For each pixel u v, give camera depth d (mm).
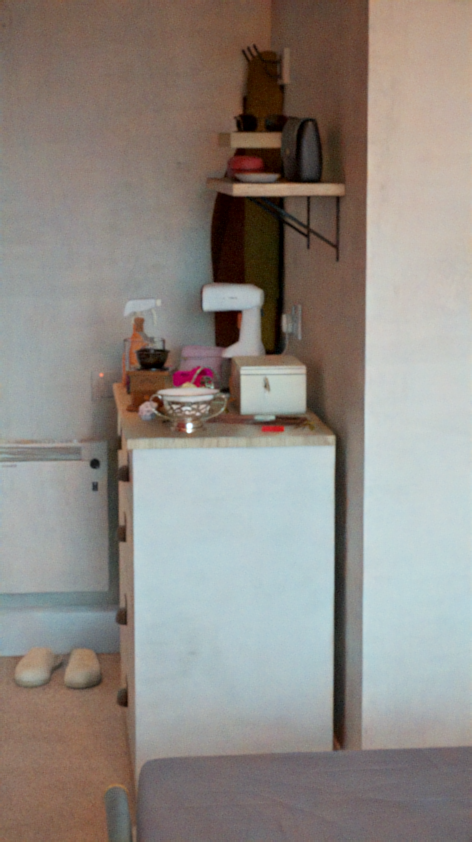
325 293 4194
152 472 3890
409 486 3714
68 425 5251
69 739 4571
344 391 3941
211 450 3896
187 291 5229
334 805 2647
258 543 3937
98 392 5237
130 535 4076
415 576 3744
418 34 3581
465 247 3653
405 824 2573
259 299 4523
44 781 4272
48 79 5101
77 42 5094
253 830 2549
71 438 5257
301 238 4583
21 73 5091
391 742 3792
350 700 3926
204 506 3913
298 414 4215
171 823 2568
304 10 4464
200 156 5176
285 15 4824
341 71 3914
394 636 3758
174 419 3962
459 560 3748
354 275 3787
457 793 2695
